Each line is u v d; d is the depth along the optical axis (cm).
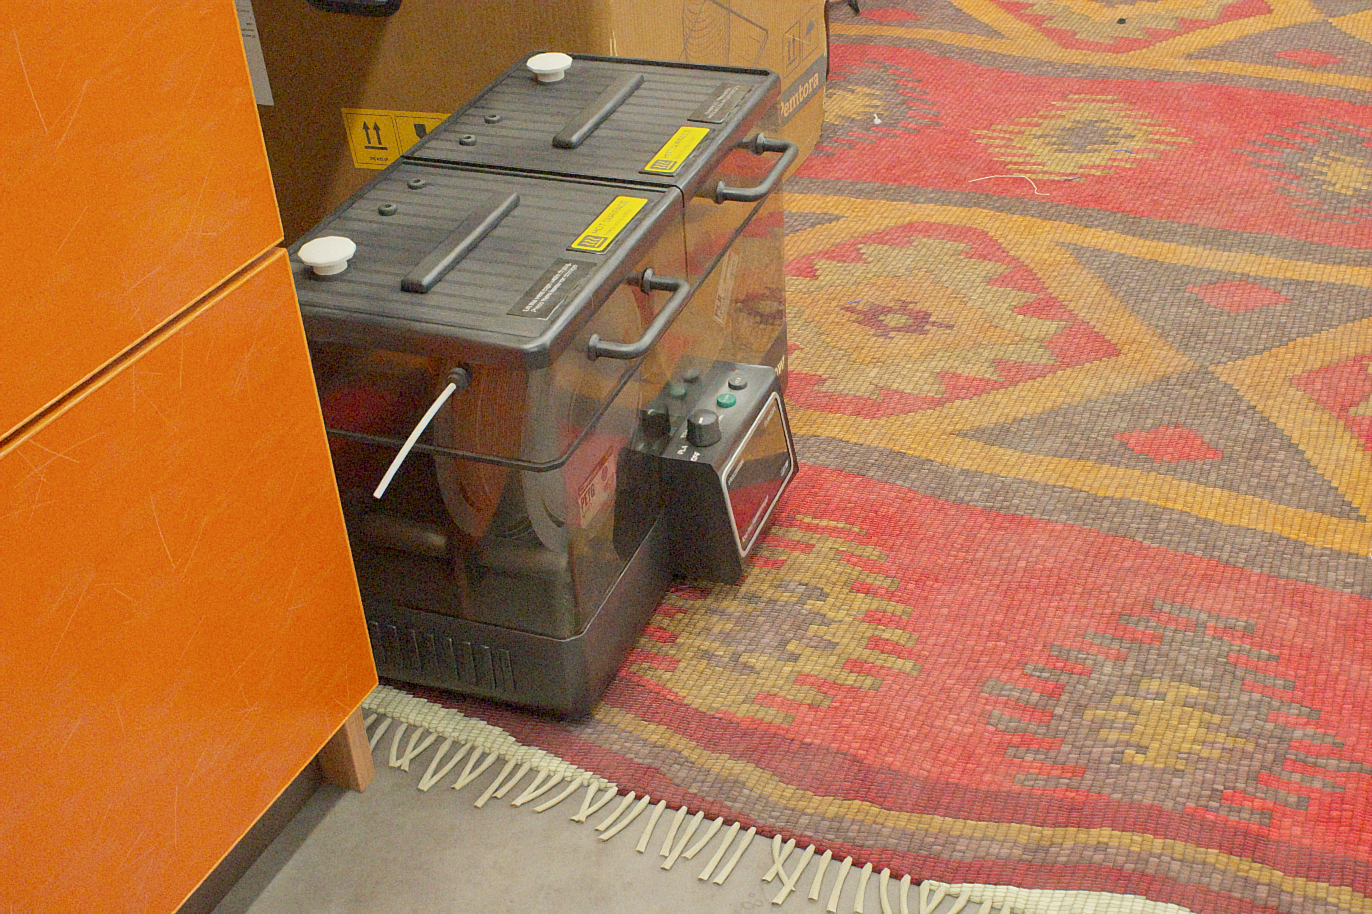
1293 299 159.0
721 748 112.7
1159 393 146.9
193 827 92.0
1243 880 100.3
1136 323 157.4
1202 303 159.7
